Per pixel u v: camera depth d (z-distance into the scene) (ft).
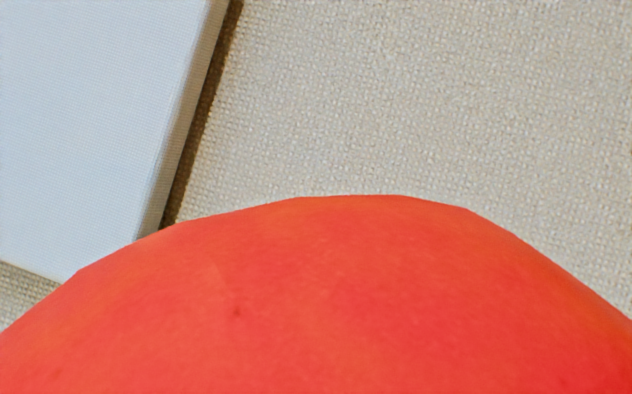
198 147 0.743
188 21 0.711
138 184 0.718
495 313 0.254
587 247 0.672
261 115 0.731
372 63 0.712
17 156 0.742
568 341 0.257
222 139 0.738
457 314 0.250
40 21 0.740
